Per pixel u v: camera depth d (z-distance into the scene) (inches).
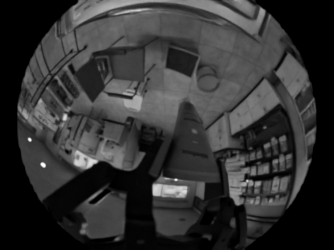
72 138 108.01
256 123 38.19
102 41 30.75
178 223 57.43
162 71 50.72
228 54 31.75
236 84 46.12
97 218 30.94
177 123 4.12
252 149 42.27
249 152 44.26
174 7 9.21
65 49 23.67
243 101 51.88
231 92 53.06
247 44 21.71
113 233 21.58
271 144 27.54
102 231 17.81
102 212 44.35
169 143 2.63
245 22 3.20
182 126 3.80
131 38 32.19
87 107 105.59
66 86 44.68
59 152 99.29
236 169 58.35
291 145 14.45
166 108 84.22
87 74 21.00
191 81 53.90
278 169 17.22
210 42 29.55
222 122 71.67
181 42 33.15
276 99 22.87
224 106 67.21
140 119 112.23
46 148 78.90
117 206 70.47
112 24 22.47
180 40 32.27
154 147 2.52
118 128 126.61
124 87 66.31
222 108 69.92
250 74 35.73
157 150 2.47
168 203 104.53
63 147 107.44
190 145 3.04
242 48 25.19
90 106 101.58
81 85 20.54
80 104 100.38
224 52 31.67
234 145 58.71
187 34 28.78
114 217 45.37
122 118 118.31
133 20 22.79
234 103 61.18
